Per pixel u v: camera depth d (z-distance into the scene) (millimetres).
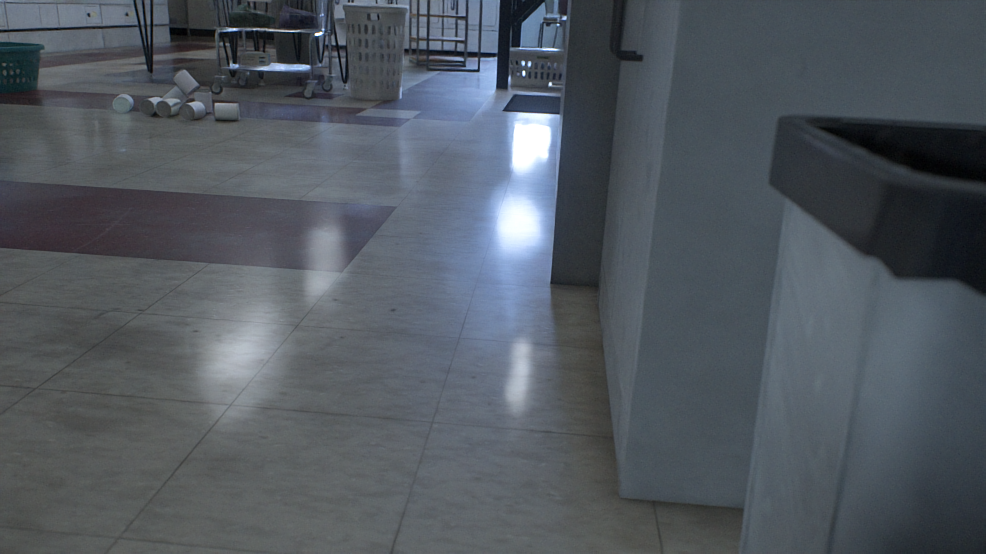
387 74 4939
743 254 842
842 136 651
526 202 2400
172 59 6834
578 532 895
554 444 1074
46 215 2029
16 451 999
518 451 1052
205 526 876
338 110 4189
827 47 764
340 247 1881
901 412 452
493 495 955
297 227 2028
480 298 1596
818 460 549
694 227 837
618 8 1035
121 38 8009
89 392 1153
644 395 911
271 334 1380
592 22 1510
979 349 426
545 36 9687
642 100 1023
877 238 428
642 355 894
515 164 2972
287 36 6806
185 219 2052
